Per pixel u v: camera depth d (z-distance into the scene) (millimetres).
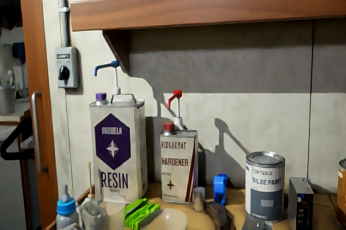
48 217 1338
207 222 867
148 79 1089
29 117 1568
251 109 1016
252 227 628
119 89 987
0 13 3072
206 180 1090
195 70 1043
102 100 1000
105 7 864
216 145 1063
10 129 2386
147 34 1066
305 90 966
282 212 866
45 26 1159
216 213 854
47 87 1191
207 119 1057
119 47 1016
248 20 776
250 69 998
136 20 848
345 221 798
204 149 1076
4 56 3127
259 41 979
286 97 983
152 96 1095
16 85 3291
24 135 2856
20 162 2530
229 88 1024
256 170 843
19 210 2491
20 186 2499
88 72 1143
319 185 998
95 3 870
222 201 946
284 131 1000
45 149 1290
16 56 3226
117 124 954
